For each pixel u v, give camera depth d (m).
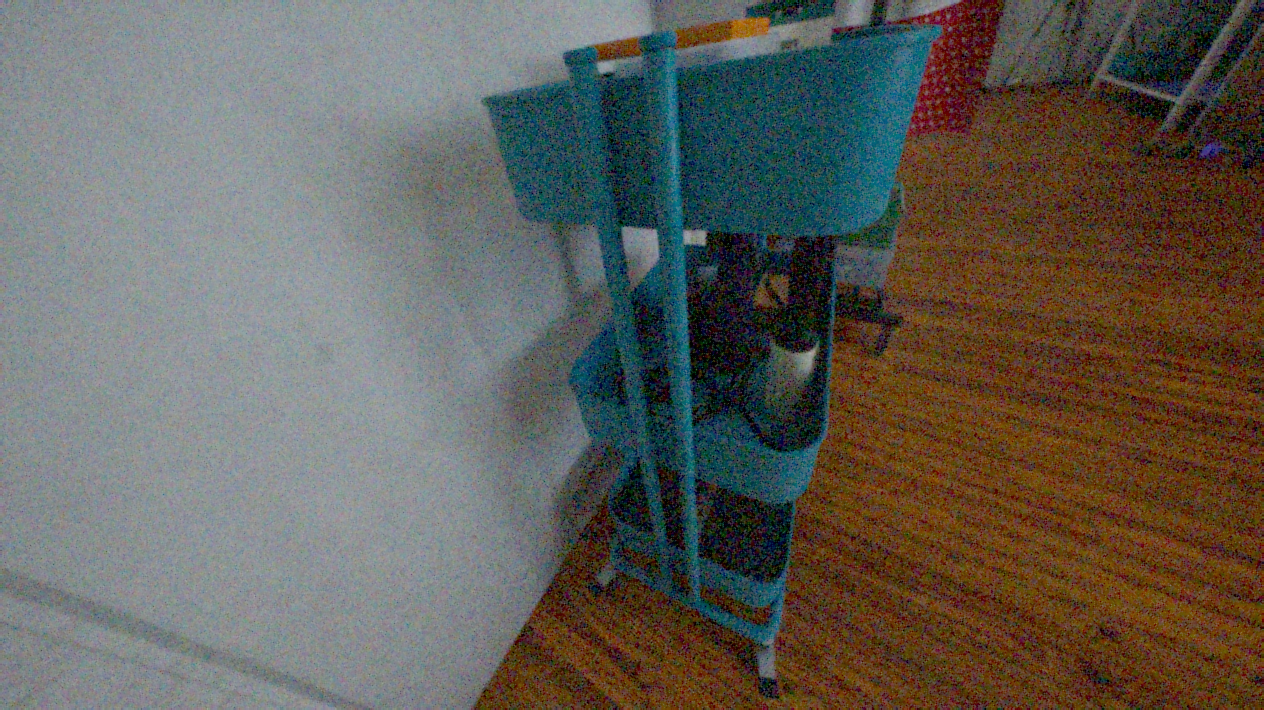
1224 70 2.557
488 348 0.472
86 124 0.201
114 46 0.203
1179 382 0.883
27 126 0.187
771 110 0.178
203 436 0.264
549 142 0.244
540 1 0.435
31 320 0.198
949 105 1.089
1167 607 0.574
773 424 0.439
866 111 0.167
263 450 0.295
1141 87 2.539
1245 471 0.711
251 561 0.303
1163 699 0.502
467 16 0.365
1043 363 0.984
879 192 0.194
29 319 0.198
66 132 0.196
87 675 0.229
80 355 0.213
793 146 0.183
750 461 0.340
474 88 0.386
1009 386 0.940
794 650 0.593
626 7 0.572
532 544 0.644
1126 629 0.561
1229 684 0.505
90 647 0.223
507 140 0.259
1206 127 2.014
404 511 0.415
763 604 0.524
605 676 0.600
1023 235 1.522
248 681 0.298
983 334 1.100
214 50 0.233
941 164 2.357
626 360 0.305
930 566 0.658
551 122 0.235
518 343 0.516
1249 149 1.723
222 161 0.246
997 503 0.726
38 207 0.194
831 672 0.567
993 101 3.620
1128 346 0.990
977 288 1.281
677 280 0.238
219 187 0.247
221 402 0.268
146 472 0.244
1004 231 1.570
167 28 0.217
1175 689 0.508
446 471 0.454
